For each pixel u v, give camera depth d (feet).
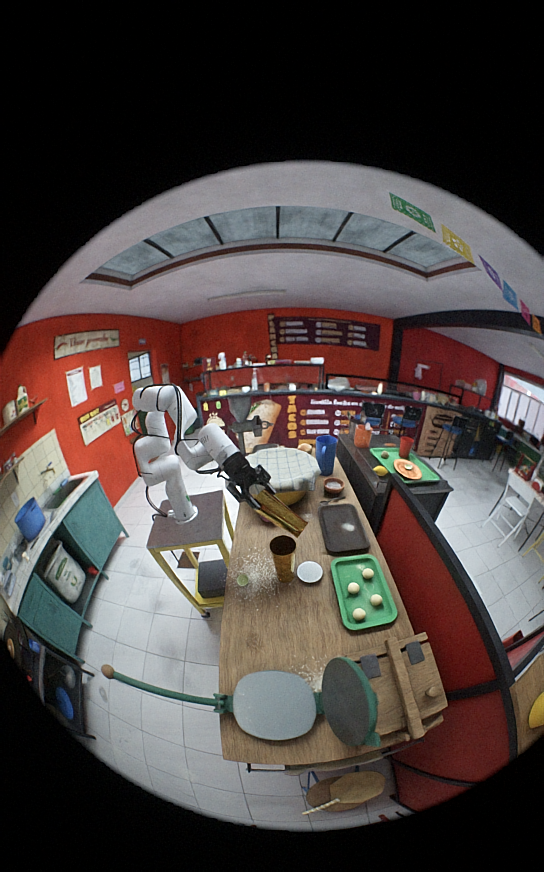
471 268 1.806
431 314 7.131
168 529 2.700
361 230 2.205
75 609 2.601
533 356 4.946
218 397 8.166
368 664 1.178
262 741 0.775
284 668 1.366
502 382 12.288
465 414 9.782
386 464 3.544
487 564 5.109
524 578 4.283
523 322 2.380
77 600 2.843
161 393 1.679
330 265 4.220
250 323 10.987
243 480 1.874
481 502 7.895
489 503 7.842
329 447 3.448
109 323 3.772
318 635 1.633
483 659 0.840
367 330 11.521
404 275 3.927
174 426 12.400
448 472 10.060
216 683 2.827
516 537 5.908
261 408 8.849
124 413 6.906
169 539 2.549
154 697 2.095
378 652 1.254
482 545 5.801
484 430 10.523
